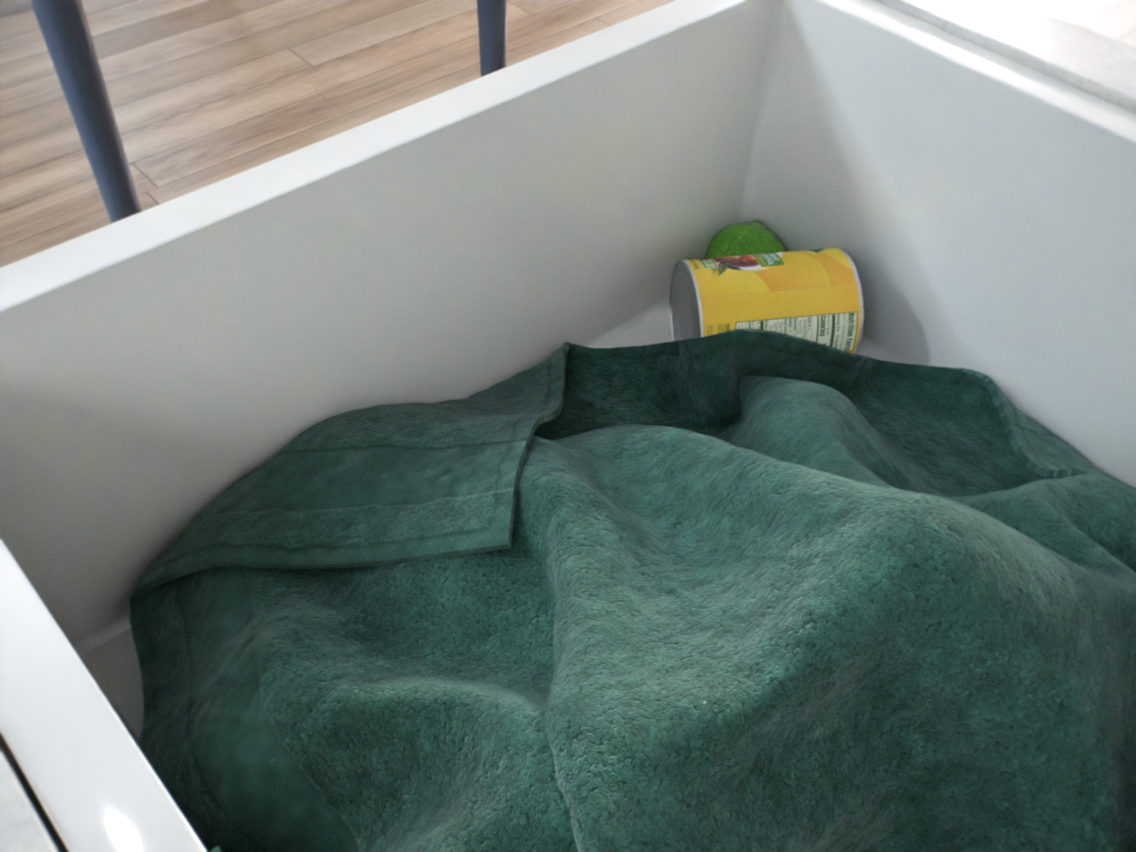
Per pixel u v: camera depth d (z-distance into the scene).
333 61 2.385
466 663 0.458
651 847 0.349
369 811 0.421
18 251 1.884
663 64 0.599
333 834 0.427
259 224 0.474
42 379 0.443
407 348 0.585
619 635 0.417
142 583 0.516
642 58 0.585
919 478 0.616
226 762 0.431
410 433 0.544
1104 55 0.570
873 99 0.623
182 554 0.511
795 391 0.590
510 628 0.468
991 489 0.623
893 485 0.567
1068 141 0.546
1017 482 0.627
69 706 0.298
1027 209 0.581
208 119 2.203
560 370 0.645
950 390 0.665
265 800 0.429
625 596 0.439
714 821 0.365
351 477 0.523
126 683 0.527
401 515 0.505
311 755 0.425
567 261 0.639
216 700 0.448
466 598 0.478
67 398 0.456
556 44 2.466
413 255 0.549
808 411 0.571
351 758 0.422
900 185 0.636
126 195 1.623
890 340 0.698
